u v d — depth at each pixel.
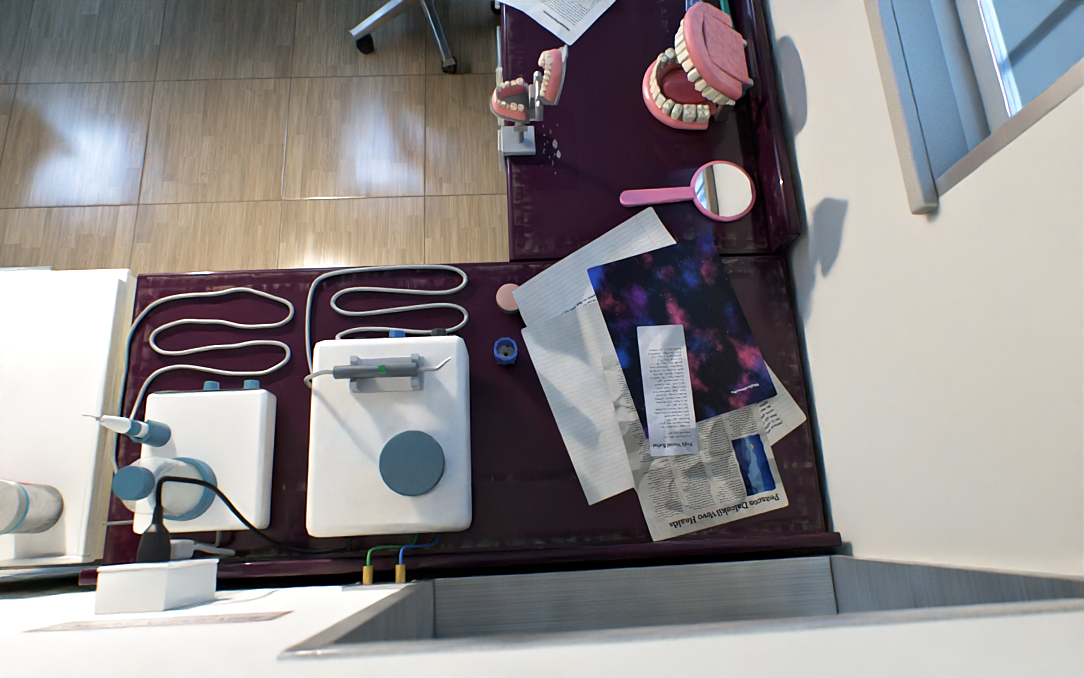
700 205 1.055
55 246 1.946
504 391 0.970
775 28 1.079
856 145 0.845
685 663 0.294
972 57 0.730
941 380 0.693
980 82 0.719
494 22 2.224
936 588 0.651
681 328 1.004
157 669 0.336
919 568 0.678
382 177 2.050
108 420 0.763
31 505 0.882
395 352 0.876
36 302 1.028
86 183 2.005
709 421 0.969
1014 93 0.681
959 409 0.666
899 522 0.778
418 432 0.769
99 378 1.000
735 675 0.267
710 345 0.999
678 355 0.991
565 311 1.005
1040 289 0.557
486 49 2.193
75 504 0.949
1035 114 0.556
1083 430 0.520
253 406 0.897
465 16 2.226
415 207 2.027
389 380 0.862
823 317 0.954
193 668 0.335
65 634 0.486
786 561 0.870
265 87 2.120
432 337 0.888
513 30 1.141
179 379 0.955
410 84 2.145
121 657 0.376
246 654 0.369
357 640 0.437
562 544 0.916
